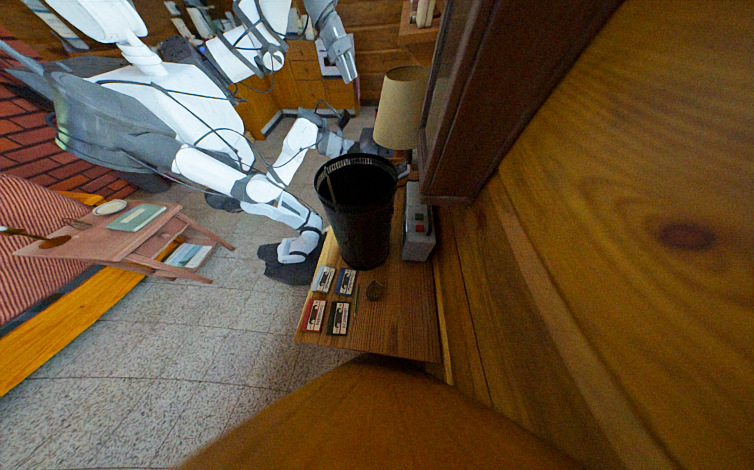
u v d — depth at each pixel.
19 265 1.126
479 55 0.201
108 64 0.532
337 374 0.316
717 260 0.118
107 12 0.438
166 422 1.085
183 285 1.550
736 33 0.129
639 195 0.144
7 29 1.565
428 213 0.534
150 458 1.023
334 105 3.134
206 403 1.107
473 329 0.351
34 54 1.621
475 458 0.129
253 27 0.570
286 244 1.360
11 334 1.145
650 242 0.137
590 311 0.163
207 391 1.136
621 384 0.152
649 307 0.136
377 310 0.550
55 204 1.172
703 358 0.121
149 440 1.057
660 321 0.132
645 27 0.163
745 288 0.112
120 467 1.025
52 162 1.890
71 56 1.654
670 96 0.142
